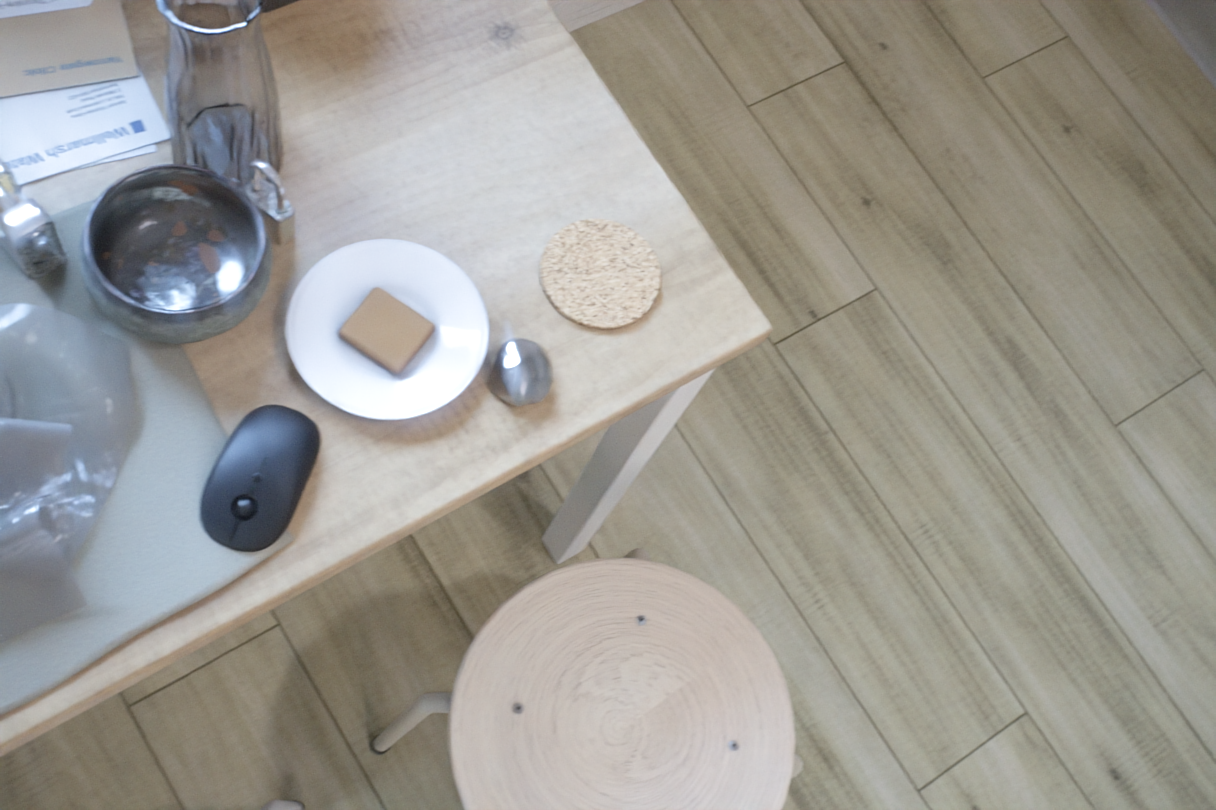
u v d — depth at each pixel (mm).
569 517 1584
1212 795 1799
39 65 1017
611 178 1087
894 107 2095
